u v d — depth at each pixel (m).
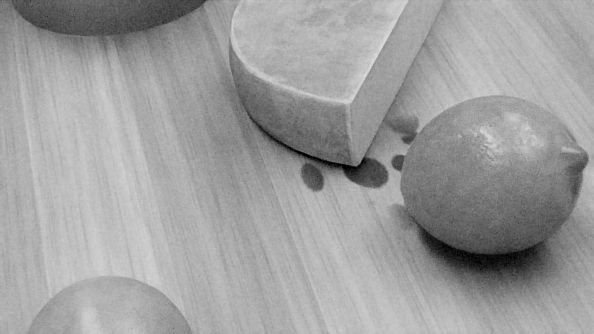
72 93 0.560
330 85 0.494
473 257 0.455
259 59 0.515
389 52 0.521
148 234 0.480
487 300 0.438
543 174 0.421
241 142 0.521
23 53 0.590
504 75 0.543
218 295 0.451
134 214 0.490
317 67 0.505
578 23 0.570
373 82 0.505
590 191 0.478
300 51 0.516
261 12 0.544
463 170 0.424
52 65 0.579
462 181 0.424
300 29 0.529
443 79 0.544
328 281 0.452
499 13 0.582
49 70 0.576
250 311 0.443
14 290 0.462
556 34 0.564
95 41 0.593
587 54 0.550
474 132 0.427
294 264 0.460
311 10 0.540
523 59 0.551
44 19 0.602
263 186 0.497
